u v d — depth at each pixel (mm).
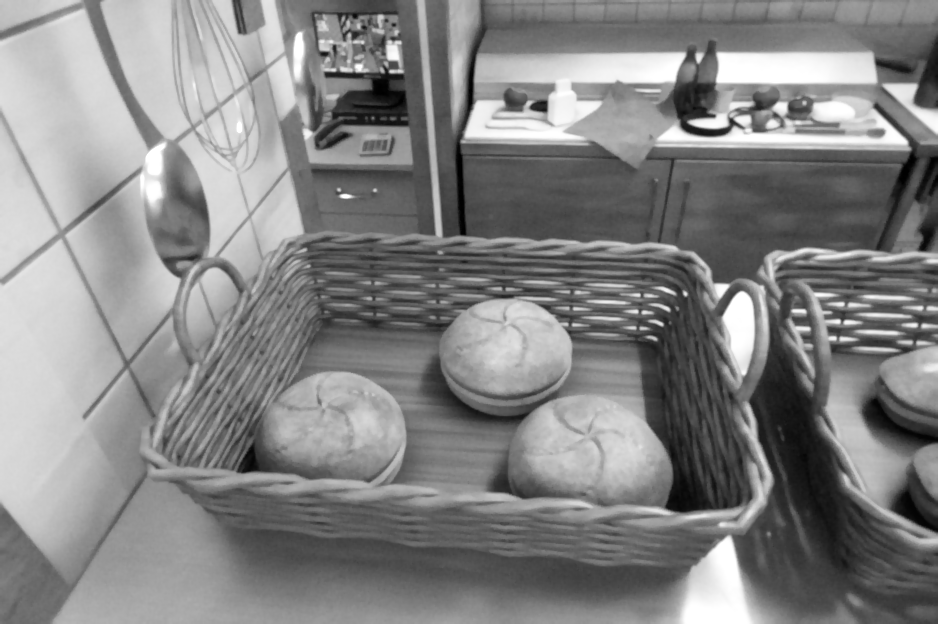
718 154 1696
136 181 448
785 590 358
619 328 523
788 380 440
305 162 743
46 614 384
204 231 426
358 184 2101
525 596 362
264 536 399
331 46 2224
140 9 443
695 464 389
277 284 500
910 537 291
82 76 393
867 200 1723
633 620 349
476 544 372
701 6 2150
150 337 473
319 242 528
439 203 1902
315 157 2081
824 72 1841
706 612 350
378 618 355
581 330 526
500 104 1953
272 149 658
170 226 393
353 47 2210
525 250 504
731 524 300
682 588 362
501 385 441
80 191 396
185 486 354
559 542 355
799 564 370
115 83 358
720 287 589
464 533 361
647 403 468
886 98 1864
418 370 507
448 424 460
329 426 393
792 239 1825
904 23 2101
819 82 1833
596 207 1845
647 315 513
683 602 355
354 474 384
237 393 439
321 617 357
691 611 351
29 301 361
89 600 370
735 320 550
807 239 1818
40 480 376
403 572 376
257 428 451
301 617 357
